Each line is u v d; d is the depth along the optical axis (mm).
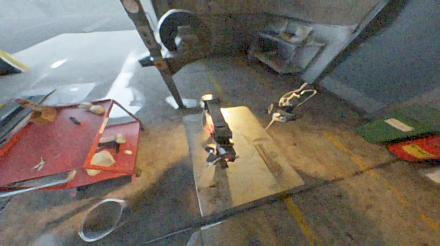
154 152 1552
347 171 1392
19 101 928
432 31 1359
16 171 756
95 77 2917
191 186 1281
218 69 3242
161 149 1582
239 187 588
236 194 567
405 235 1026
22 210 1136
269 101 2290
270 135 1743
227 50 3994
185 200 1194
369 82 1946
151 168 1411
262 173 634
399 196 1223
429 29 1372
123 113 2051
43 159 808
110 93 2457
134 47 4521
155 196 1217
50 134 953
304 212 1132
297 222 1082
